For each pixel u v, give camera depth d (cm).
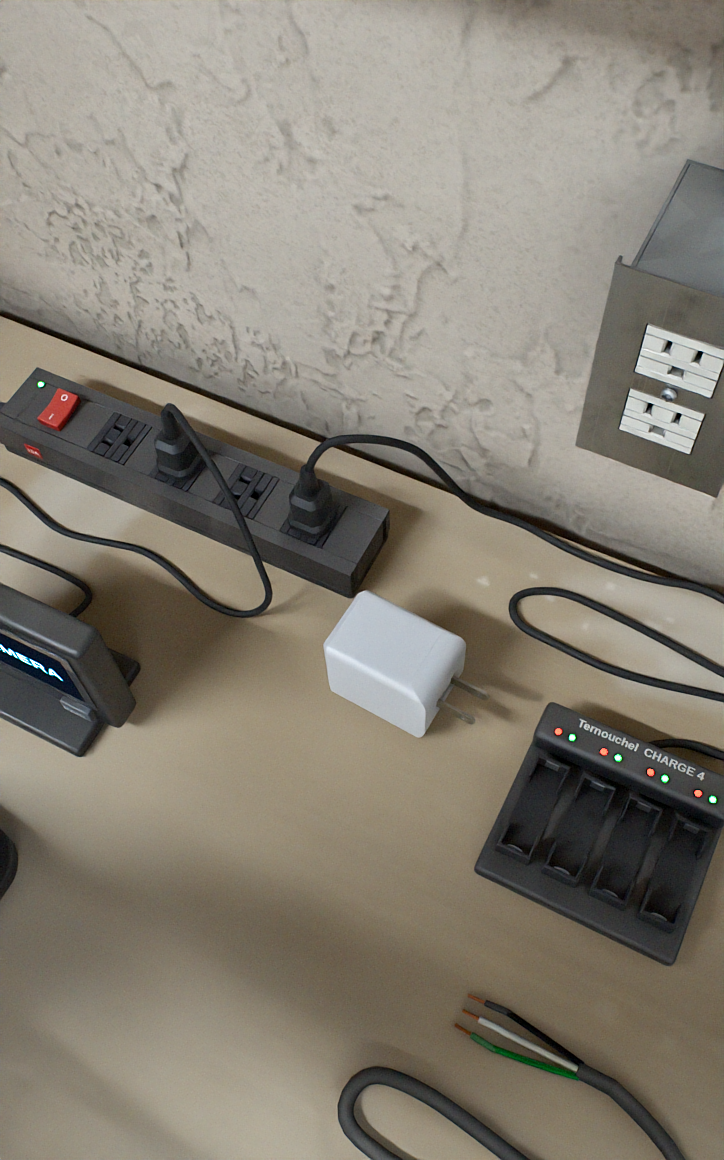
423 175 53.1
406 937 56.5
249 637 65.6
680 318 42.6
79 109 60.9
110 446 69.0
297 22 49.3
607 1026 54.0
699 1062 53.0
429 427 69.5
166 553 68.8
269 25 50.2
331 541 64.9
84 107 60.6
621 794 58.7
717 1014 54.1
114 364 76.9
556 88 45.9
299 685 63.9
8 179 69.4
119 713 60.4
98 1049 54.2
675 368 45.6
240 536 66.4
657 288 42.0
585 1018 54.2
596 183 48.7
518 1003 54.7
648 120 45.1
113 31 55.0
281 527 65.6
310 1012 54.8
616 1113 52.0
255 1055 53.8
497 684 63.5
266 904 57.5
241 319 69.7
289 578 67.6
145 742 62.4
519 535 68.7
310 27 49.2
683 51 42.0
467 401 65.6
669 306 42.4
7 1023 54.9
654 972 55.2
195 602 67.0
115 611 66.8
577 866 56.7
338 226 58.7
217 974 55.8
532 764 59.7
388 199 55.4
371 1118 52.2
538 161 49.2
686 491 62.7
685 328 42.9
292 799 60.4
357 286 61.9
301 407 74.6
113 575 68.1
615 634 64.9
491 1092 52.6
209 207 62.4
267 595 63.9
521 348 59.6
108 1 53.6
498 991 55.0
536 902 56.6
